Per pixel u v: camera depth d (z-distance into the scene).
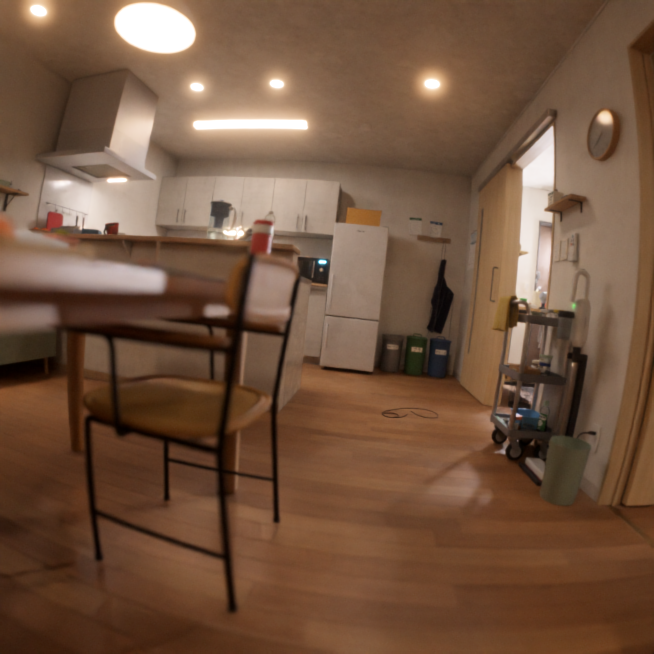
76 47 2.041
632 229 1.295
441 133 3.273
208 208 4.304
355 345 3.887
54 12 1.623
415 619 0.733
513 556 0.984
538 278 4.343
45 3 1.522
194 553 0.891
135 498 1.098
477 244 3.709
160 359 2.341
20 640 0.461
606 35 1.335
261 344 2.269
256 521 1.102
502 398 3.321
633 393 1.254
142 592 0.703
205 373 2.314
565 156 1.907
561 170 1.966
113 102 2.440
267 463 1.552
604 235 1.514
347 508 1.251
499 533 1.118
